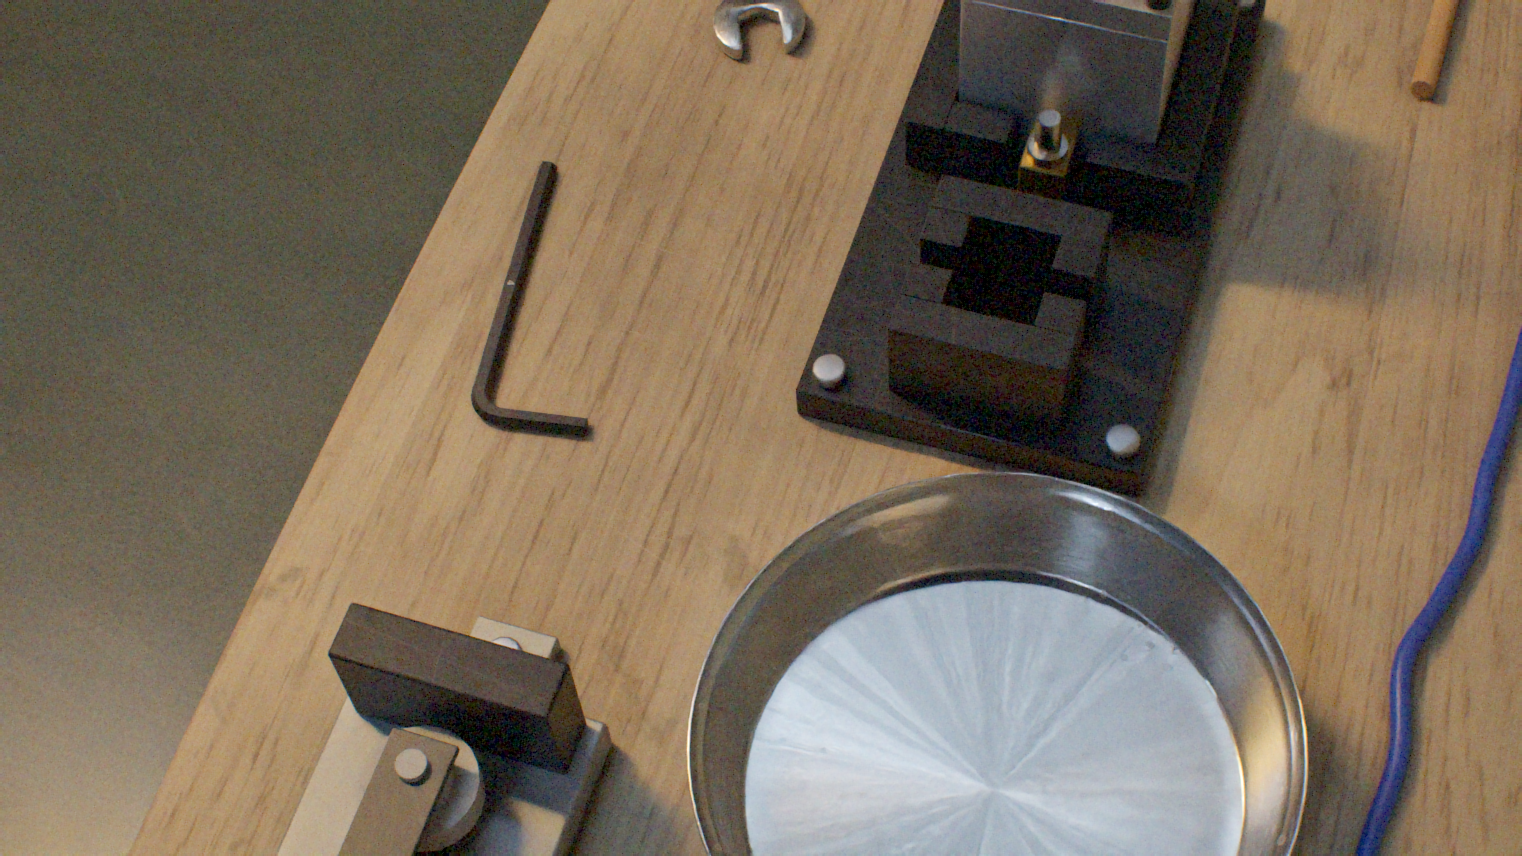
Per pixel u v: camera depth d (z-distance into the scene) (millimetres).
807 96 685
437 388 633
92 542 1612
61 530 1619
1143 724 551
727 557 597
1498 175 655
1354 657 570
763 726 556
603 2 712
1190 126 630
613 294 647
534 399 629
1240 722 544
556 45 703
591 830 556
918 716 555
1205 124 630
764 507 605
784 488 608
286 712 578
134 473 1643
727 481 610
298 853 543
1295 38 689
